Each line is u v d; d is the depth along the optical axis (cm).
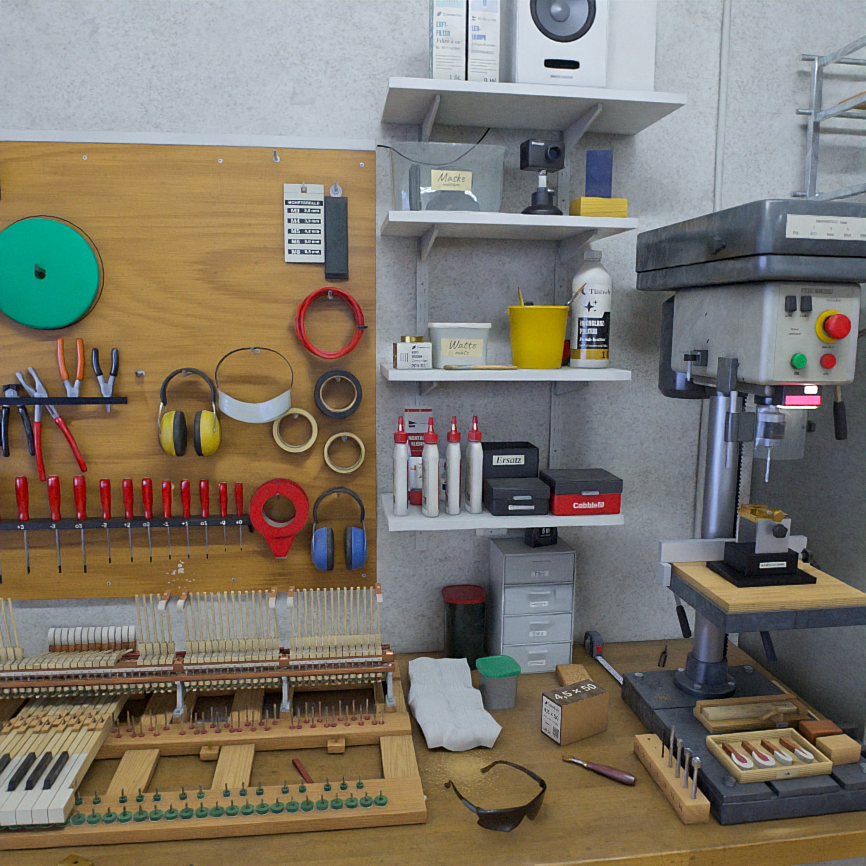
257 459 170.3
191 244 161.2
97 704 145.0
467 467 158.5
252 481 170.9
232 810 118.1
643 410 182.7
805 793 120.8
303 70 160.6
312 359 168.4
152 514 166.5
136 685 146.9
